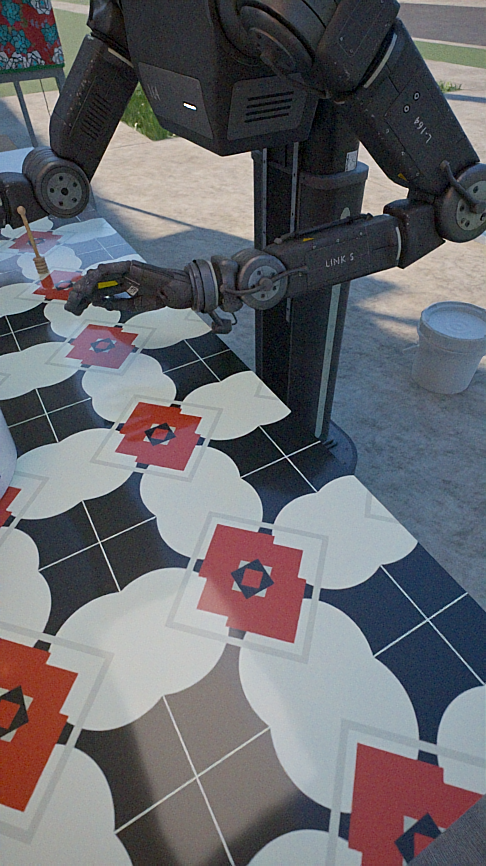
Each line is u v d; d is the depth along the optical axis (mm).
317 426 1114
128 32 656
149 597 401
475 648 365
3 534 448
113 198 3186
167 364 630
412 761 316
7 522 458
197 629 381
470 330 1592
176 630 380
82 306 571
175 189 3282
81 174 785
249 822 295
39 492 483
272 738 327
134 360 638
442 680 350
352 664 359
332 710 338
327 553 426
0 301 759
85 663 364
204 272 553
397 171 565
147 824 296
